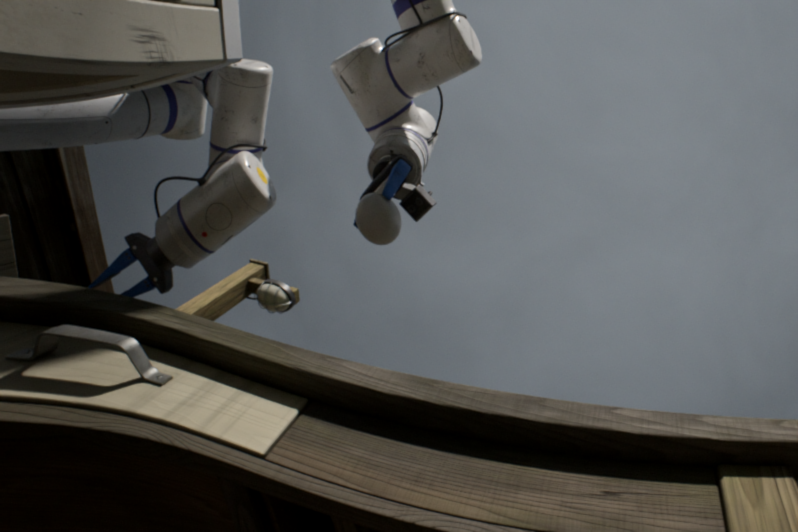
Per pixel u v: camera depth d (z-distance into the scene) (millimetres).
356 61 786
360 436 391
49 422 307
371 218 658
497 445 420
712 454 427
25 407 316
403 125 857
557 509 360
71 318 405
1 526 363
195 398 362
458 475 376
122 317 404
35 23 121
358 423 406
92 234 1980
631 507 372
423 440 407
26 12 120
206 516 357
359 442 383
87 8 133
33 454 339
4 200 1699
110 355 381
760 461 430
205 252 618
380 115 835
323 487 322
